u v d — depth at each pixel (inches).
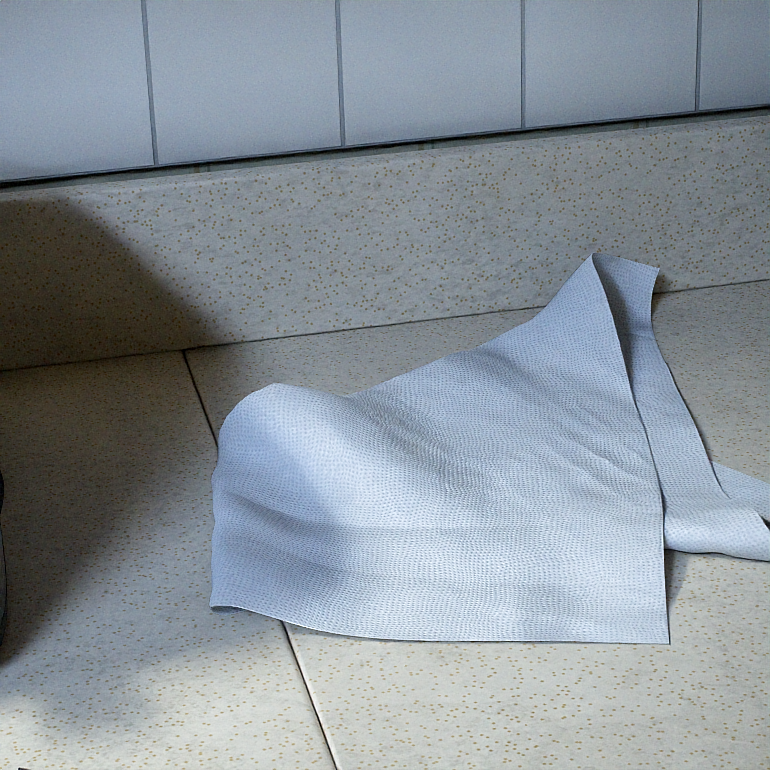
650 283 46.21
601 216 46.15
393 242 45.21
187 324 44.86
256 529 36.17
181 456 40.14
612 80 46.19
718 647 32.93
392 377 43.38
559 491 37.81
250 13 43.63
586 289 44.10
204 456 40.11
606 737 30.67
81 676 32.74
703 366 43.38
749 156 46.41
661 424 40.52
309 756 30.46
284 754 30.53
